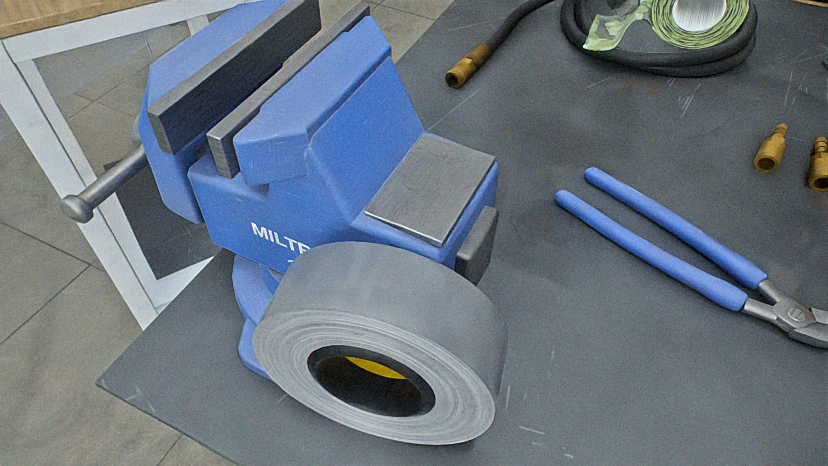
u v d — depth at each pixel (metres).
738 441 0.393
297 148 0.310
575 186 0.547
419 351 0.294
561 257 0.491
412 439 0.378
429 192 0.349
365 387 0.367
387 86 0.359
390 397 0.363
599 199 0.536
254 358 0.411
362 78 0.338
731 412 0.406
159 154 0.397
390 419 0.364
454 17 0.740
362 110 0.341
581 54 0.689
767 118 0.615
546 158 0.571
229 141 0.300
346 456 0.381
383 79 0.356
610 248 0.498
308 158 0.315
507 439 0.390
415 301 0.291
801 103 0.632
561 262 0.488
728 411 0.406
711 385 0.418
